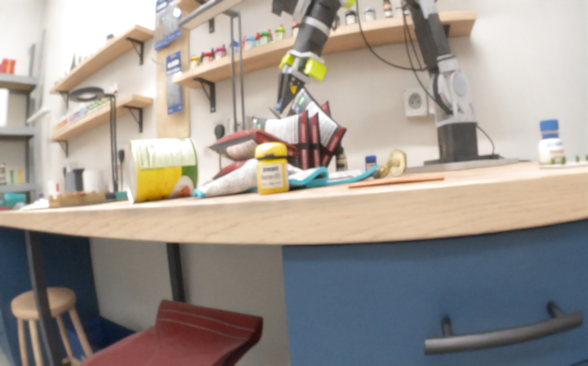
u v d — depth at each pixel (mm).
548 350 202
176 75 1041
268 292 1083
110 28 1392
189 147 457
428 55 618
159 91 1227
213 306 1174
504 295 223
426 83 872
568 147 698
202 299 1193
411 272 255
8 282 935
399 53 896
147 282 1313
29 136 1798
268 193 327
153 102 1255
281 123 669
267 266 1080
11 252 979
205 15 836
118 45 1232
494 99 795
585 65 647
